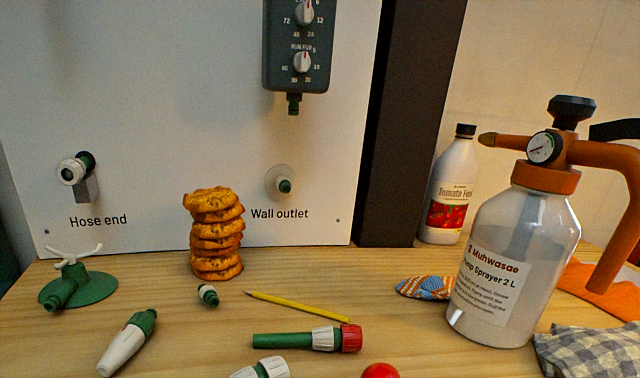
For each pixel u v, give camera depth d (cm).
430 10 50.5
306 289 58.0
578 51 64.7
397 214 70.8
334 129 59.4
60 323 48.1
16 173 54.4
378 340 48.0
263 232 68.7
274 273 62.0
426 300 57.4
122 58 48.2
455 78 65.2
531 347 48.8
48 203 58.2
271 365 37.8
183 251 68.1
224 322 49.6
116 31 46.2
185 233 66.1
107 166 56.7
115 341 40.6
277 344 44.4
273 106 55.7
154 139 55.6
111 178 57.9
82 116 51.7
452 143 67.7
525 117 71.5
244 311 52.0
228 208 55.0
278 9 40.6
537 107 70.5
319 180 64.4
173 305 52.6
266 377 37.8
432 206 73.3
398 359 45.1
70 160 47.9
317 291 57.6
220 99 53.9
